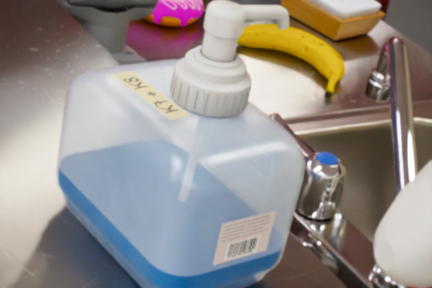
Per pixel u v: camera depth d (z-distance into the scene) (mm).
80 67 913
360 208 1326
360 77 1386
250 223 636
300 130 1216
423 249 246
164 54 1328
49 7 1012
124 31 1236
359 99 1325
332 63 1344
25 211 708
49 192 734
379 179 1320
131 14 1221
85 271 664
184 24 1404
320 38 1476
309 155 818
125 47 1265
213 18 636
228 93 645
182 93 651
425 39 3326
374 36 1524
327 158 808
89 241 693
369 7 1481
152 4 1229
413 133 804
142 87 667
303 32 1389
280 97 1285
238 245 640
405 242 248
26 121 814
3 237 678
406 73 846
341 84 1354
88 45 955
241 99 655
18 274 648
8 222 694
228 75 645
